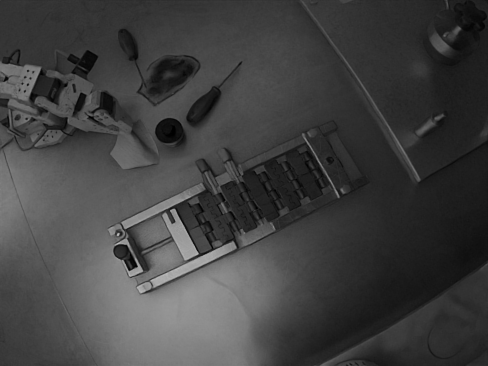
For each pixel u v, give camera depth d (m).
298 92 0.690
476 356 0.368
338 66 0.700
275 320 0.625
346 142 0.676
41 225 0.645
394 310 0.628
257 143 0.673
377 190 0.662
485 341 0.371
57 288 0.627
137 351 0.612
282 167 0.635
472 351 0.369
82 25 1.695
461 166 0.672
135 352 0.611
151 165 0.665
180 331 0.619
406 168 0.669
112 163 0.665
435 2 0.718
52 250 0.638
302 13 0.719
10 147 0.668
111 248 0.641
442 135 0.666
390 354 0.370
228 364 0.611
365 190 0.662
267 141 0.674
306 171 0.635
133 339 0.615
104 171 0.662
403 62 0.689
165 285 0.632
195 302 0.628
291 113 0.683
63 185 0.657
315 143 0.625
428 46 0.680
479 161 0.674
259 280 0.636
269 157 0.628
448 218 0.655
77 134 0.673
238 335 0.620
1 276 0.627
